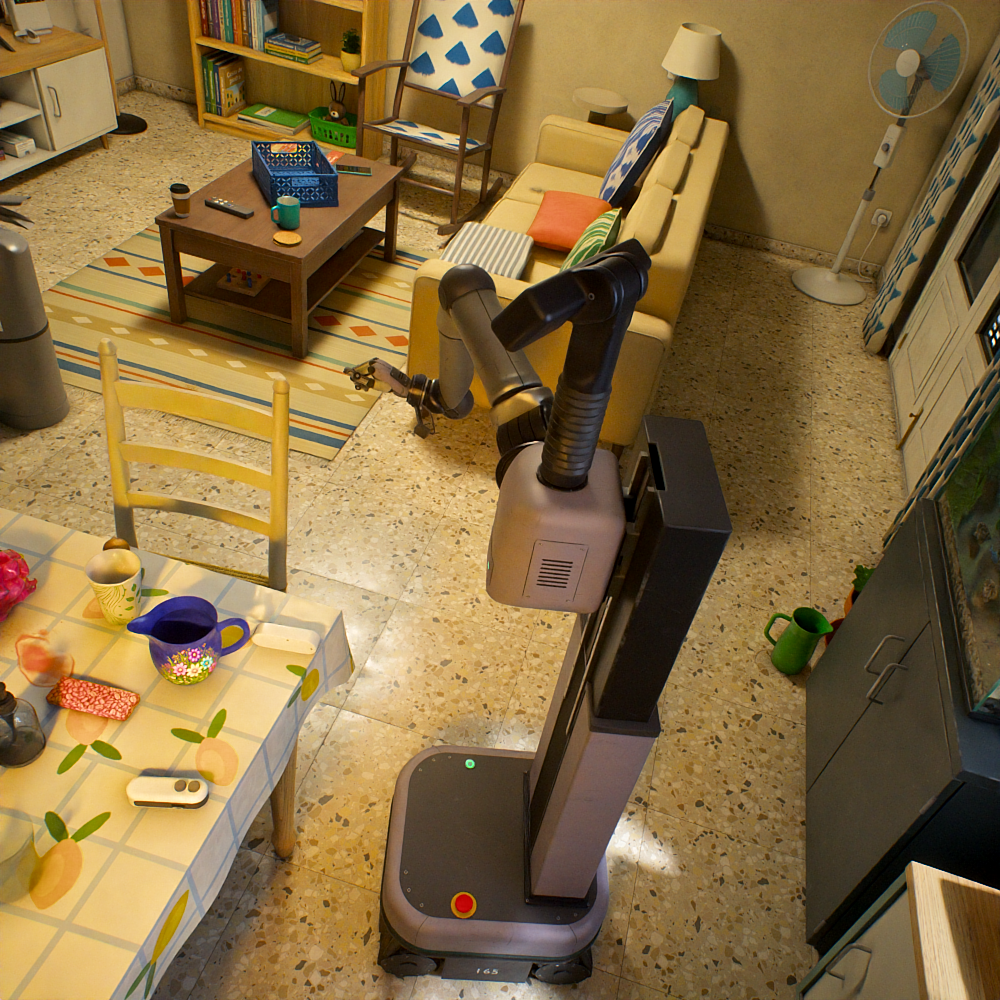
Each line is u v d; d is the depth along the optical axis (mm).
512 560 1145
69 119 4140
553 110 4662
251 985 1719
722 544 1065
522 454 1180
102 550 1508
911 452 3382
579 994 1797
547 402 1309
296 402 3139
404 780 1823
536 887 1646
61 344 3183
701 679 2464
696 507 1074
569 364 1016
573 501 1102
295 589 2485
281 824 1813
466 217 4468
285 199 3205
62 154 4374
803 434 3501
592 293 933
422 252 4187
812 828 2051
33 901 1078
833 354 4047
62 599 1418
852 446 3488
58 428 2848
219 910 1812
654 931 1915
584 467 1102
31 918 1065
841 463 3386
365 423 3119
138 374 3119
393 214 3908
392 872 1678
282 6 4674
